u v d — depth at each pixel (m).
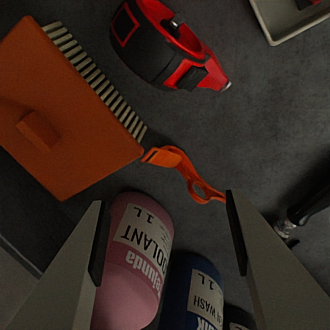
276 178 0.384
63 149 0.341
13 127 0.337
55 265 0.106
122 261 0.337
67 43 0.319
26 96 0.313
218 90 0.337
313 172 0.370
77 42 0.337
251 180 0.392
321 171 0.368
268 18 0.288
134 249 0.356
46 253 0.429
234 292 0.518
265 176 0.385
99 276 0.111
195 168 0.398
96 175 0.352
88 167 0.348
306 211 0.372
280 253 0.099
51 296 0.097
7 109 0.325
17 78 0.303
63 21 0.327
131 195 0.423
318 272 0.458
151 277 0.353
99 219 0.121
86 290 0.102
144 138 0.387
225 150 0.376
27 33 0.277
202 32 0.309
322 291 0.088
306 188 0.384
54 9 0.322
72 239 0.114
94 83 0.327
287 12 0.283
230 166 0.387
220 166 0.389
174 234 0.469
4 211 0.400
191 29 0.309
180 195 0.426
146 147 0.394
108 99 0.335
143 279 0.340
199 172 0.400
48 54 0.284
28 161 0.359
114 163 0.338
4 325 0.369
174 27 0.260
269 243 0.103
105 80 0.355
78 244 0.112
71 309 0.093
